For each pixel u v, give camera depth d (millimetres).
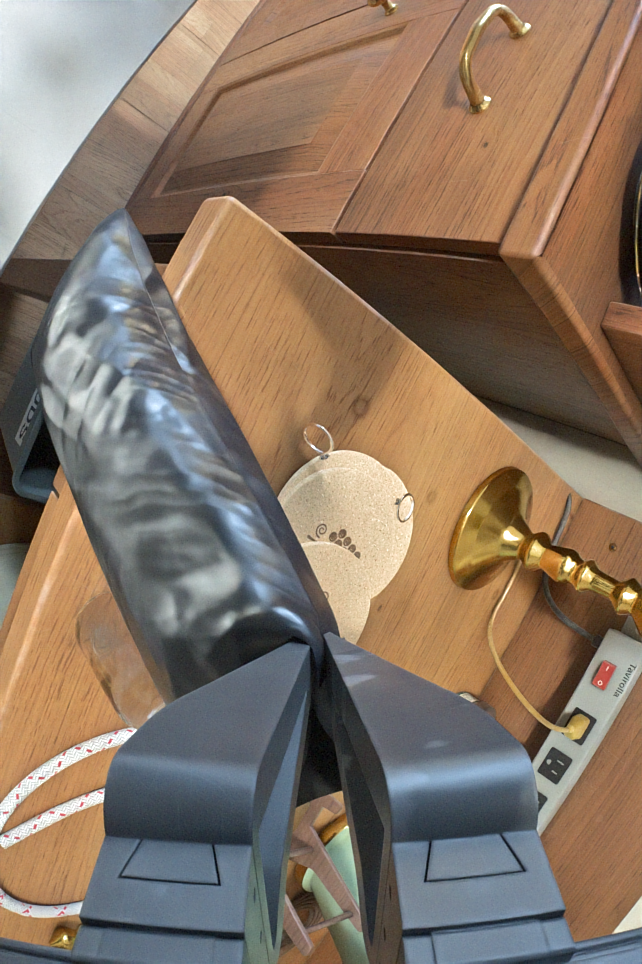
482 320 487
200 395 174
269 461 316
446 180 389
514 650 637
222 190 631
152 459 151
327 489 334
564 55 347
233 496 149
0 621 716
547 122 341
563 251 311
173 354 181
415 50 470
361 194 449
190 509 143
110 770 64
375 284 532
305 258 282
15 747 266
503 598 573
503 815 63
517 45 382
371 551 367
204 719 80
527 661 622
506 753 68
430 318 555
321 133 532
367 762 78
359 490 349
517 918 52
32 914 300
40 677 265
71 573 259
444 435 413
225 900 54
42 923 320
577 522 631
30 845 293
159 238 741
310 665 128
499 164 359
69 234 867
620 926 457
